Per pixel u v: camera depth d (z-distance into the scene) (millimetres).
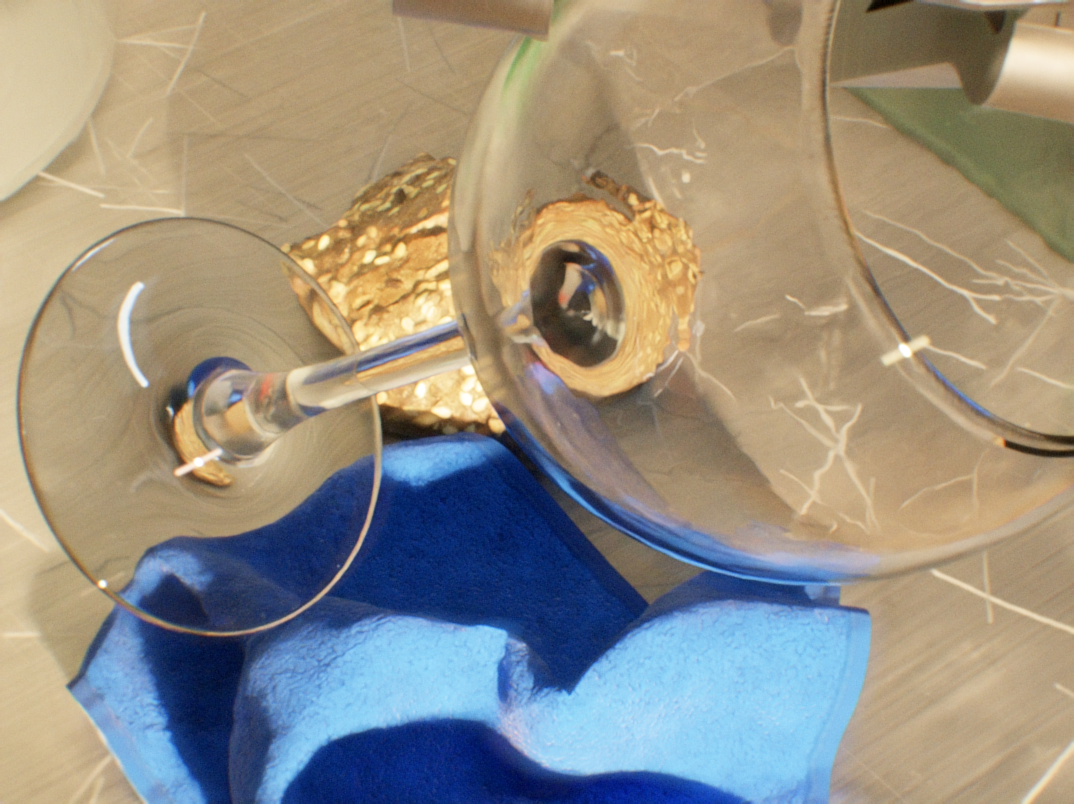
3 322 731
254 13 837
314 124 798
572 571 665
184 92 807
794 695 615
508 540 667
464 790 606
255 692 599
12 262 749
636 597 660
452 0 338
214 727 626
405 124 799
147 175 778
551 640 650
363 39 829
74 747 626
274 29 831
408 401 686
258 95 807
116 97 804
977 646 657
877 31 394
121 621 643
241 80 812
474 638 605
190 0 841
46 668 643
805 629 612
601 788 612
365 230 713
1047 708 643
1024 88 346
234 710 604
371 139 793
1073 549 682
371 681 595
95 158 783
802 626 612
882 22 392
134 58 819
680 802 615
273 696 595
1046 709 643
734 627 608
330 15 838
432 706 603
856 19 404
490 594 658
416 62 821
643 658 600
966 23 359
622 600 659
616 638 602
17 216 763
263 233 761
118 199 770
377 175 781
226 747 623
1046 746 635
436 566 662
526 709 596
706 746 617
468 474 669
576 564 666
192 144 789
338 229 717
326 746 586
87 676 627
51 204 767
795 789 619
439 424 687
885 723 639
